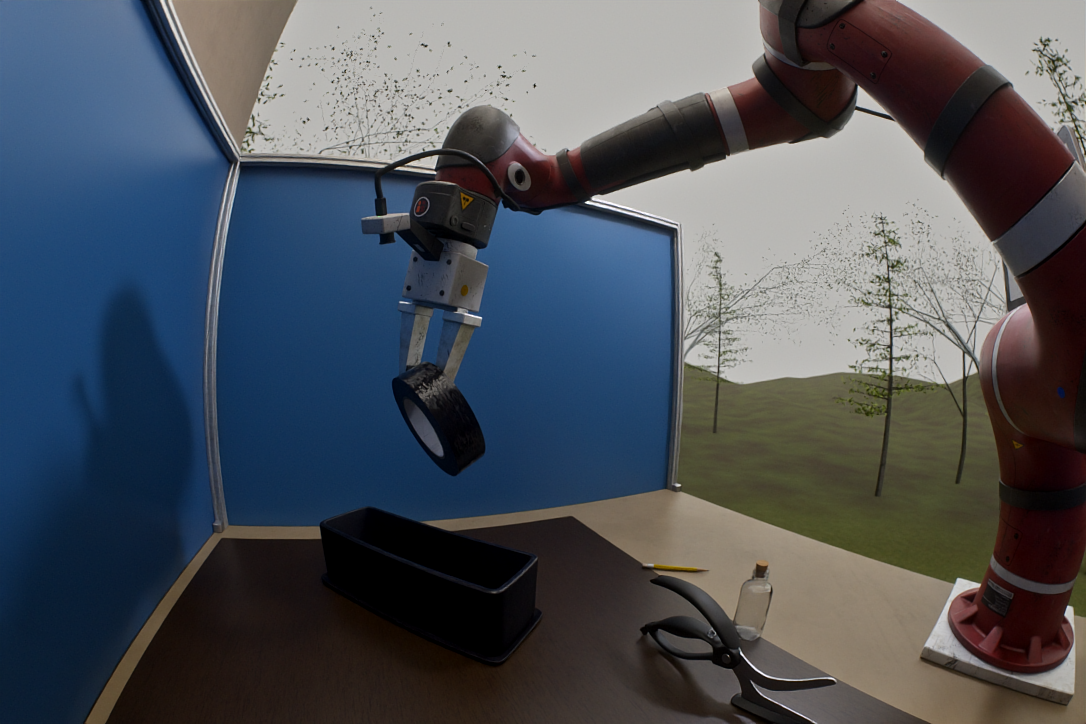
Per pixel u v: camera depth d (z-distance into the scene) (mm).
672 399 990
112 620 195
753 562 561
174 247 393
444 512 755
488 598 350
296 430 632
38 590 105
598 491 907
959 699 157
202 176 434
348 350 670
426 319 474
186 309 459
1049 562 148
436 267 421
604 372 900
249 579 423
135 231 287
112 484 257
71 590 148
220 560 447
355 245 664
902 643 278
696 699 284
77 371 207
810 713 230
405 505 722
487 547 461
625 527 744
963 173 146
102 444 246
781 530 676
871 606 370
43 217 130
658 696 295
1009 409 200
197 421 511
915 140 177
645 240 940
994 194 128
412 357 468
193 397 498
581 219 861
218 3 340
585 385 880
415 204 392
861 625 338
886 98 173
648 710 278
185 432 463
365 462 689
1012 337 190
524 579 396
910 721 167
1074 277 86
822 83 258
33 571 107
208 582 383
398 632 385
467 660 351
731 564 563
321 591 440
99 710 110
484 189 412
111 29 115
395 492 714
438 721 259
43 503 141
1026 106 82
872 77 171
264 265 593
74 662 114
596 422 896
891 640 291
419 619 392
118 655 182
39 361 150
